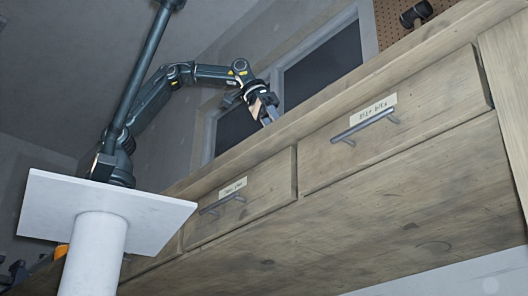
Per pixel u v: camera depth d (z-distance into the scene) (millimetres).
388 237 1212
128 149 1268
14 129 4038
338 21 2369
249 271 1430
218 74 1357
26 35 3175
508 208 1072
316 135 1086
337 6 2353
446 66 887
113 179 1179
